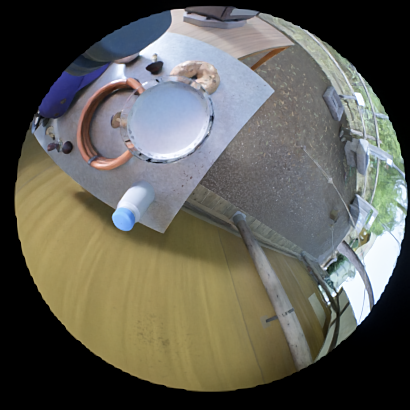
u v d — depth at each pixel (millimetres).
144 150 98
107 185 220
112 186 224
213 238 1008
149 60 101
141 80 128
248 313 493
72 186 381
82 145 130
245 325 400
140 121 86
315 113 814
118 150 191
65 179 348
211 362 136
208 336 281
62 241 195
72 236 256
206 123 95
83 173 187
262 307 580
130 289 311
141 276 394
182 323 301
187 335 253
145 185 225
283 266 1412
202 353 181
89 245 308
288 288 964
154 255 534
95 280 228
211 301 482
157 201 263
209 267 700
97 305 154
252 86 166
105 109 137
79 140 119
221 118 199
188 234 856
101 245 359
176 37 69
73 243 243
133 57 73
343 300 852
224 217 1299
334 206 1745
